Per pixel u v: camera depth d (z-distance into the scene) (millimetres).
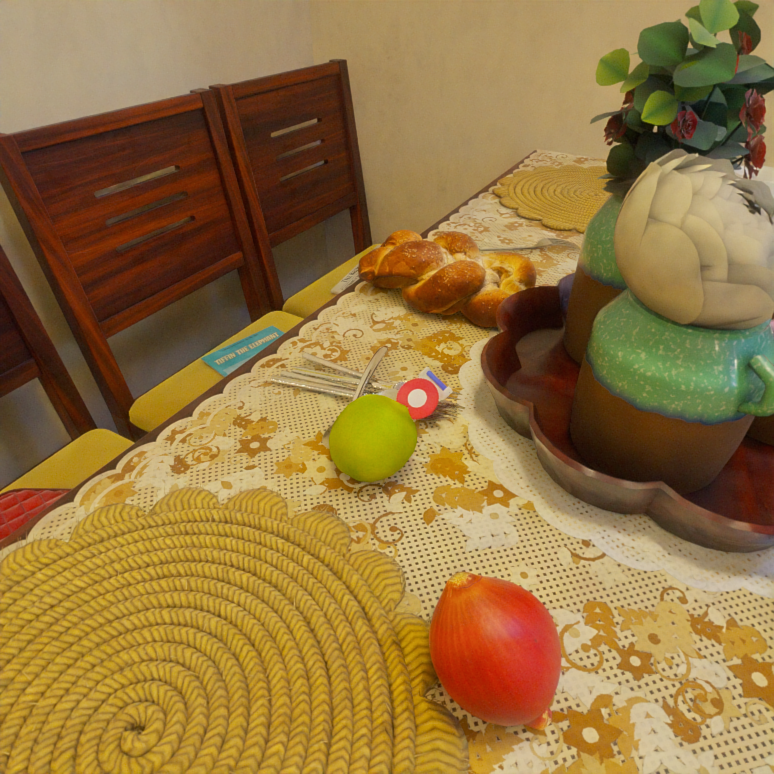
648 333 375
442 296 619
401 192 1483
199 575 380
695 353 360
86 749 295
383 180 1491
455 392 508
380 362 589
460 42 1210
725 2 375
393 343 617
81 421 935
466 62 1225
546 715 307
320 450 485
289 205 1267
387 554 401
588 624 359
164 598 364
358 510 433
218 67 1170
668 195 336
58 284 860
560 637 352
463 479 458
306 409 528
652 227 338
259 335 1106
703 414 373
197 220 1062
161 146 966
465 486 452
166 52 1058
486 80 1224
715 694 325
